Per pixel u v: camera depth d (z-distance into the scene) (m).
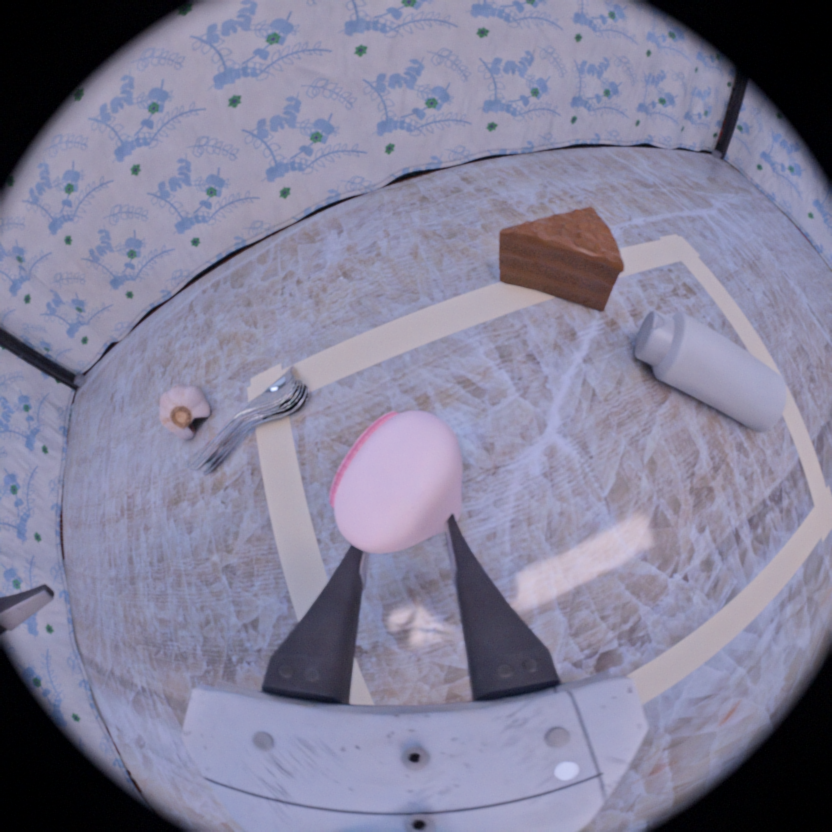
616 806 0.094
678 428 0.213
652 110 0.301
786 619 0.118
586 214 0.223
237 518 0.255
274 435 0.276
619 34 0.164
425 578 0.214
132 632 0.227
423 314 0.292
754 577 0.150
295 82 0.218
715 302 0.242
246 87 0.199
